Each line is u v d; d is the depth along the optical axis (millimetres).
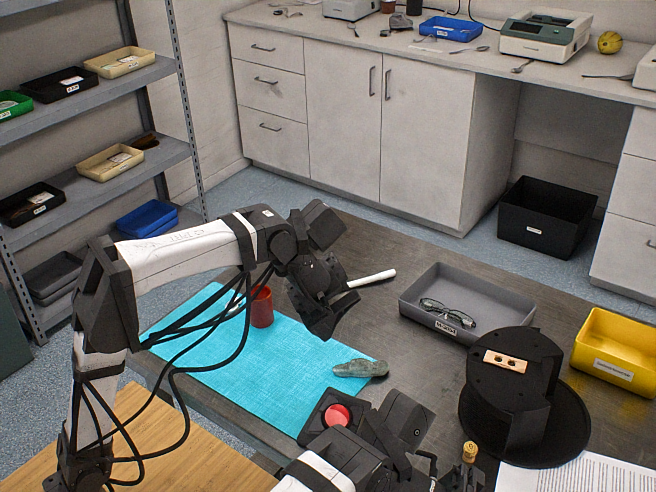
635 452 1081
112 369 847
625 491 1022
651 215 2442
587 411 1140
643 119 2285
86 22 2658
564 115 3046
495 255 3025
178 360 1285
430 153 2919
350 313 1389
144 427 1129
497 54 2653
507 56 2630
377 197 3255
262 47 3216
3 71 2442
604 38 2572
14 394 2411
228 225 869
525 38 2546
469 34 2758
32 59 2521
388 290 1449
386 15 3155
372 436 689
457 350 1289
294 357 1282
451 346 1298
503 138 3142
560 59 2504
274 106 3374
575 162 3172
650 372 1138
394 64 2797
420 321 1347
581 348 1203
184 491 1023
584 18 2576
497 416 1031
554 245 2958
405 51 2719
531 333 1157
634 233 2520
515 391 1048
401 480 662
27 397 2397
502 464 1069
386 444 670
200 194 3094
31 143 2636
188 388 1229
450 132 2799
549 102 3059
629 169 2405
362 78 2939
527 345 1133
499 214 3050
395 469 687
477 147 2884
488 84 2739
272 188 3600
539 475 1050
